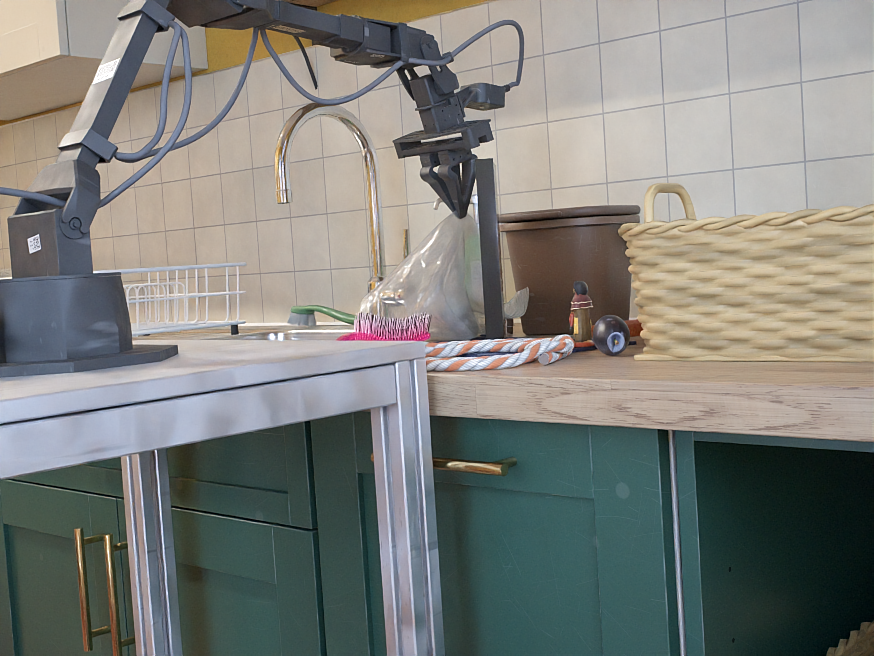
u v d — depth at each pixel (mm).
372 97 1970
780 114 1481
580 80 1682
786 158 1481
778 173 1490
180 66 2231
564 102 1704
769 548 1079
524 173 1765
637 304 1091
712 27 1535
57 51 2048
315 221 2093
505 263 1805
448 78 1414
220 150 2261
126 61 1097
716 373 948
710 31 1537
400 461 1055
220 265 1938
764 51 1489
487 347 1235
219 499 1403
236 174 2234
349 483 1243
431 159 1444
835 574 1187
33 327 1000
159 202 2413
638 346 1247
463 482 1132
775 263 990
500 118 1787
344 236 2045
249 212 2217
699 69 1553
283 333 1958
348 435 1238
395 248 1963
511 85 1516
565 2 1689
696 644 993
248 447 1369
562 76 1703
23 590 1774
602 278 1454
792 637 1112
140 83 2398
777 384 858
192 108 2310
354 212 2023
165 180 2392
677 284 1047
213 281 2311
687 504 987
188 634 1485
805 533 1136
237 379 917
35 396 792
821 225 962
